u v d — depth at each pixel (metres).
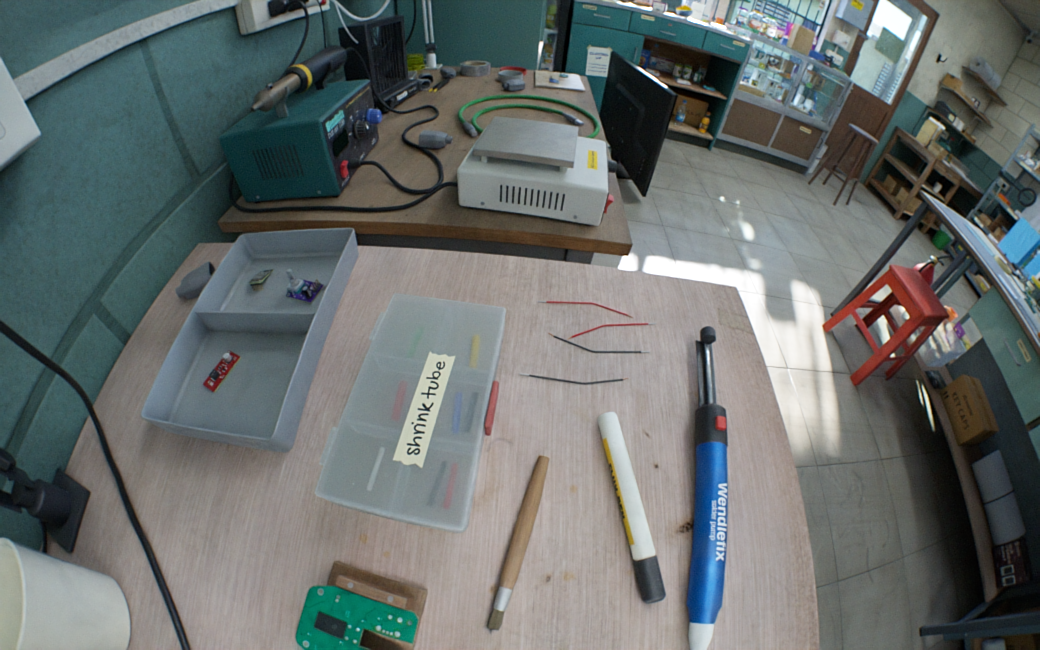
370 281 0.298
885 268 1.783
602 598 0.169
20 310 0.119
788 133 2.240
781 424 0.240
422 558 0.176
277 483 0.190
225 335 0.251
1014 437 0.623
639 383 0.256
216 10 0.234
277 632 0.137
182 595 0.133
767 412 0.246
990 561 0.496
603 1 1.660
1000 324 0.530
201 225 0.340
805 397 1.127
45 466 0.137
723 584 0.158
